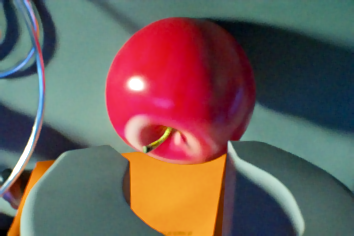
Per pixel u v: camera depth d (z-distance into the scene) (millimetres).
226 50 246
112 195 122
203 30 249
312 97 319
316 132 352
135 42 251
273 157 152
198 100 235
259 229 144
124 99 248
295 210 118
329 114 331
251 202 146
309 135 357
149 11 282
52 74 354
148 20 288
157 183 398
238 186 152
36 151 467
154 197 391
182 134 263
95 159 151
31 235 106
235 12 270
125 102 248
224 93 239
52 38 319
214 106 238
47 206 117
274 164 144
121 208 115
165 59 237
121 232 107
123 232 107
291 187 127
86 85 357
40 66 282
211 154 259
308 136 358
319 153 374
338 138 353
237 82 244
